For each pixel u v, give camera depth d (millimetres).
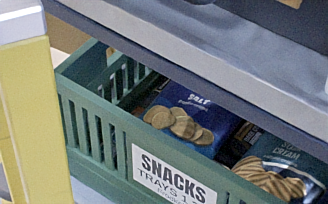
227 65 581
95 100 834
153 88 1096
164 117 974
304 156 885
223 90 608
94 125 873
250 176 873
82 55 886
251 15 638
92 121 870
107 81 977
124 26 636
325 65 610
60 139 365
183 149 786
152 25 611
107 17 643
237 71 578
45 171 379
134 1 665
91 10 652
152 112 985
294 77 601
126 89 1042
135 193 909
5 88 326
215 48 592
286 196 845
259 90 576
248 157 906
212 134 961
